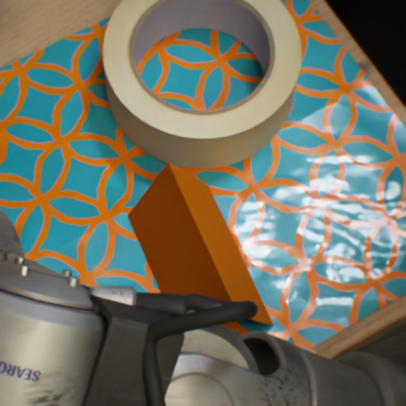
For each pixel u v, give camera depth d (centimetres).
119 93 55.7
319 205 57.5
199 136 54.8
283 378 31.4
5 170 58.4
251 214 57.3
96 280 55.9
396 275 56.0
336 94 60.0
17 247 36.7
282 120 58.2
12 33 61.8
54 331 28.1
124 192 57.8
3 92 60.2
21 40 61.6
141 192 57.8
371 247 56.6
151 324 28.7
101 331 28.9
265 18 57.4
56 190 57.9
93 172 58.3
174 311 30.4
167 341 29.0
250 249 56.6
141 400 29.2
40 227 57.1
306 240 56.7
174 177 52.6
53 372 28.2
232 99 60.0
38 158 58.6
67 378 28.4
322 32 61.6
